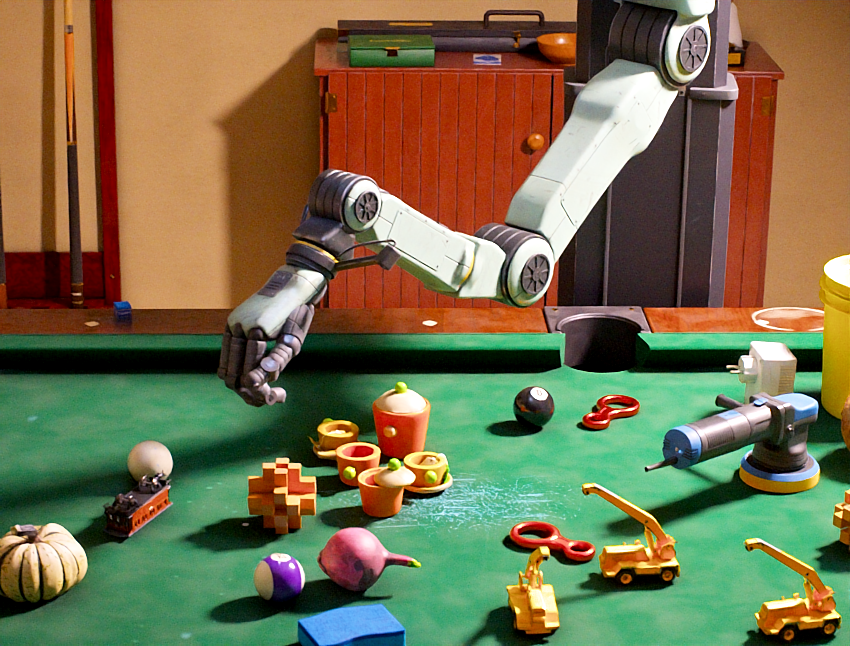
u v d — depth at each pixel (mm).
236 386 2434
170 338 2986
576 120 2846
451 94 4650
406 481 2513
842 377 2820
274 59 4953
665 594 2355
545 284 2773
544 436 2780
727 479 2656
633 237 3162
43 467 2656
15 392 2894
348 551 2316
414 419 2673
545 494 2607
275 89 4979
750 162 4738
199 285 5142
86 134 4994
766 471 2624
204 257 5117
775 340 3017
